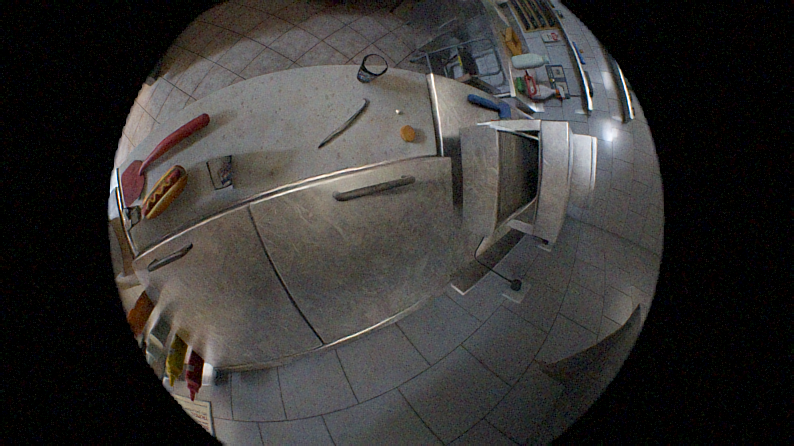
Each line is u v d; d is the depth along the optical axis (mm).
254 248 235
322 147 289
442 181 393
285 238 260
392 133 346
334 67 243
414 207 373
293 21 555
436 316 465
